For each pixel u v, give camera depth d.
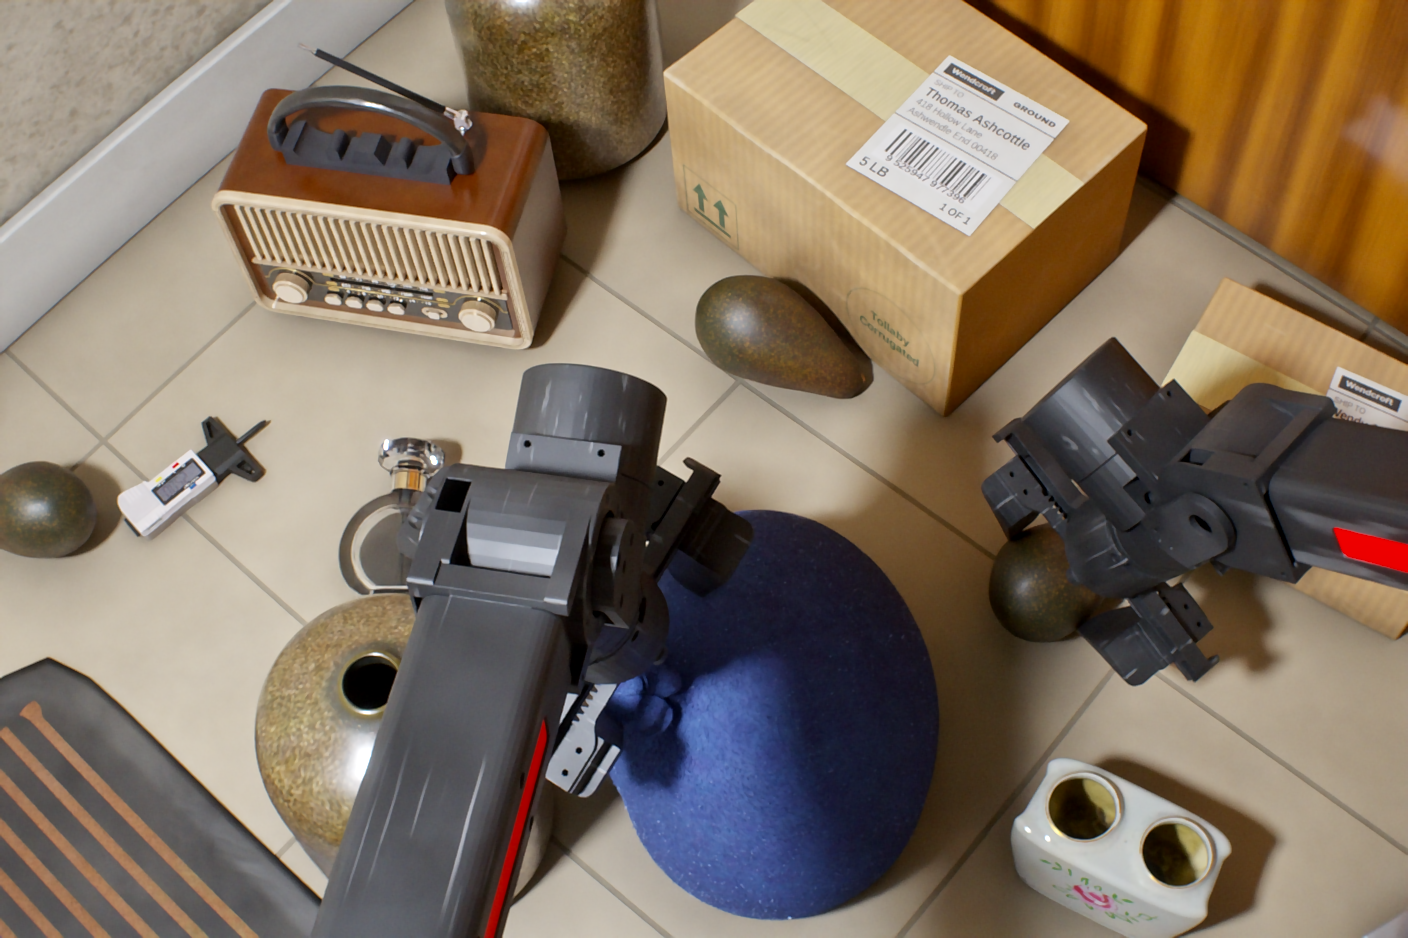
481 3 1.087
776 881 0.884
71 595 1.081
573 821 0.992
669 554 0.810
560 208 1.144
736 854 0.874
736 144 1.076
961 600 1.048
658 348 1.149
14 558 1.097
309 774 0.824
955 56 1.079
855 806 0.870
